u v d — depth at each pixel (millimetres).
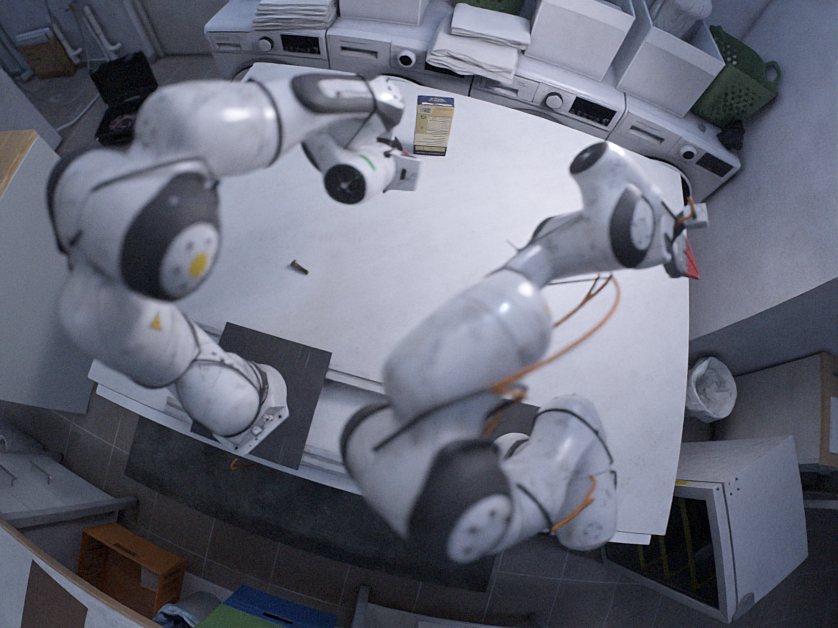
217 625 904
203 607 1097
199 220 285
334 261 1048
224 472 1561
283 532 1510
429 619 1281
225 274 1015
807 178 898
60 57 2023
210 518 1497
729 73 1025
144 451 1543
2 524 628
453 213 1119
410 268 1059
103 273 299
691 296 1559
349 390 954
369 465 354
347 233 1075
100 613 612
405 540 1544
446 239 1092
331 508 1560
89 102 2151
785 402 1321
